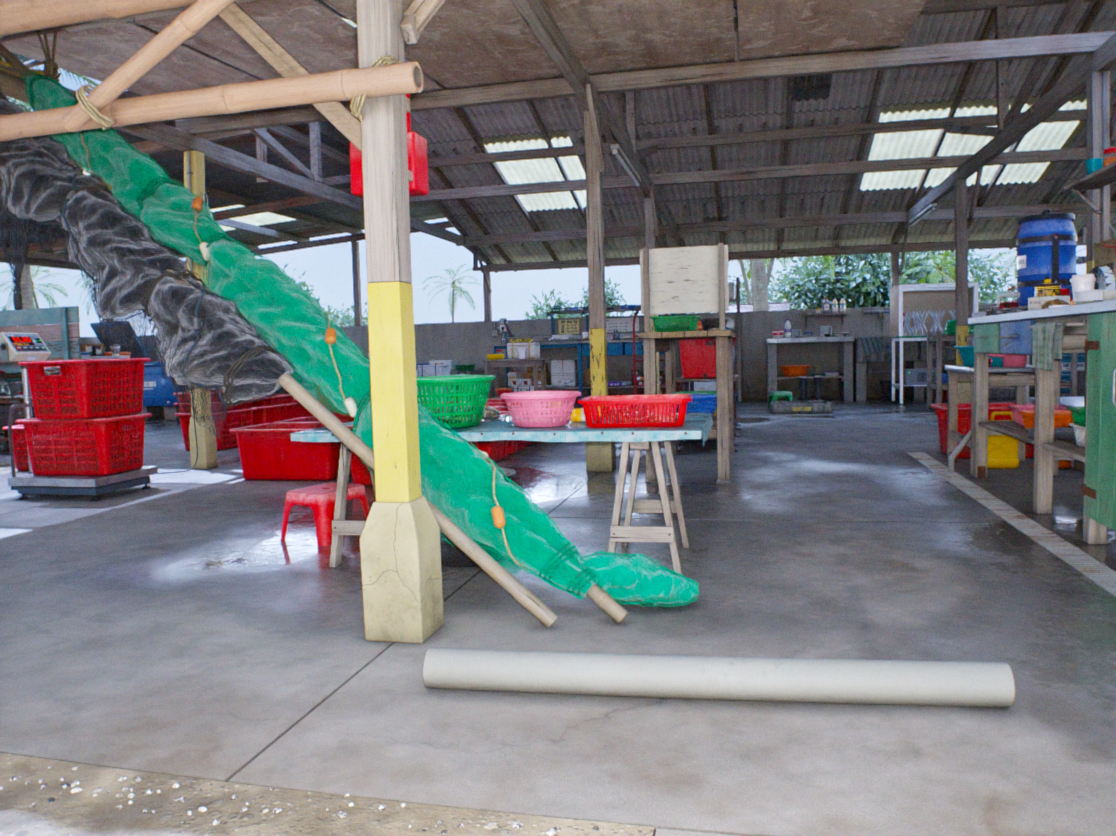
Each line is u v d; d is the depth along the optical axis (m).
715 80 4.771
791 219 10.020
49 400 4.415
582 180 7.982
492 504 2.314
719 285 4.428
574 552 2.289
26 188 2.444
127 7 2.026
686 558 2.915
